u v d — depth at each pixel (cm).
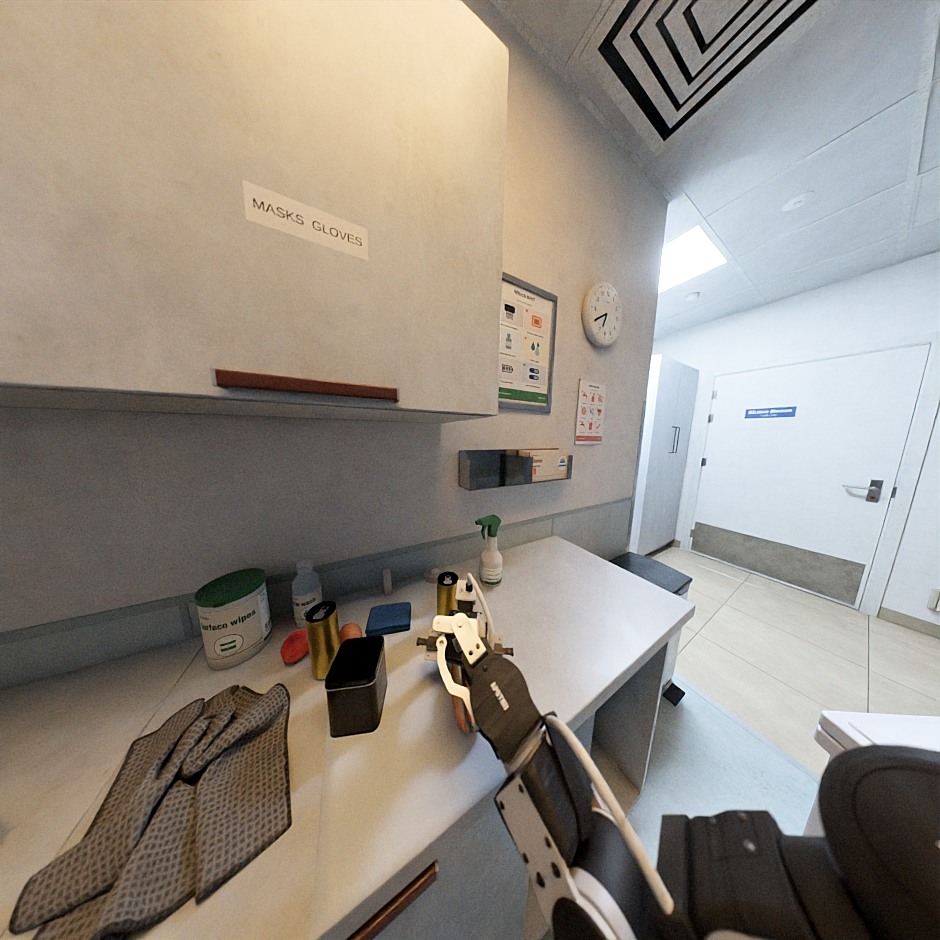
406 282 32.4
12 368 18.3
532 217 77.8
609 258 99.6
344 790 28.1
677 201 116.4
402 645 48.5
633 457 131.3
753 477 215.0
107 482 40.9
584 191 87.7
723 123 86.0
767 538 208.9
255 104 23.0
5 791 26.5
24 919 18.5
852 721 58.2
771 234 133.2
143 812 23.0
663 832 15.8
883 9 59.8
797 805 77.6
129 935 18.6
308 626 39.3
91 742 31.6
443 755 31.6
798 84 75.0
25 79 16.8
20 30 16.3
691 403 244.7
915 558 150.1
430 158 31.8
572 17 64.3
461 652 28.2
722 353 229.1
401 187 30.5
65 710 35.1
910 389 149.3
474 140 34.4
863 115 81.4
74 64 17.7
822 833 61.2
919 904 8.1
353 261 29.1
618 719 80.4
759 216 122.6
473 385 39.8
